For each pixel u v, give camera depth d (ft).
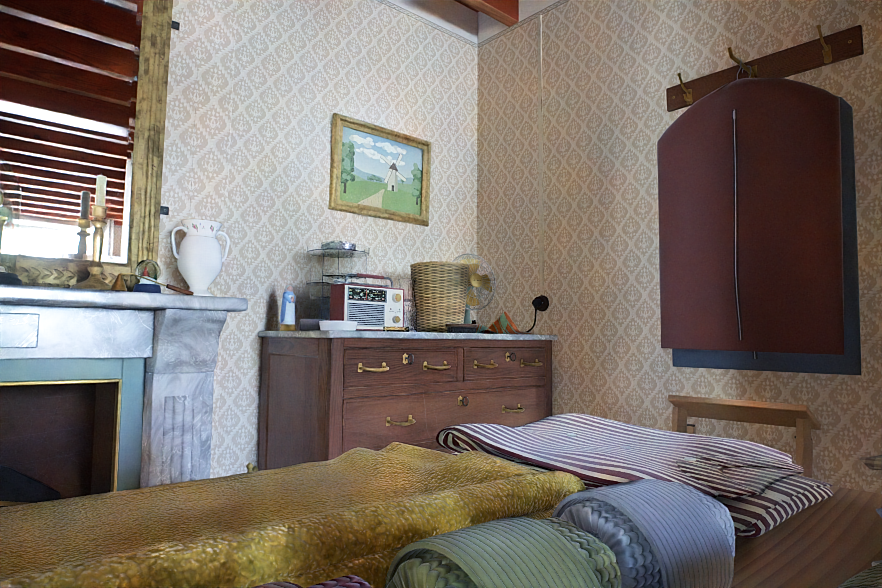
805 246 5.334
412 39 8.835
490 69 9.517
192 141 5.519
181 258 4.997
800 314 5.372
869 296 5.412
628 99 7.523
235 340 6.743
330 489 1.425
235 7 5.881
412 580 0.667
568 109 8.253
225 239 5.680
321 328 5.861
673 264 6.332
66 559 0.948
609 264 7.584
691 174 6.230
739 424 6.226
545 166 8.506
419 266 7.371
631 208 7.392
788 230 5.438
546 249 8.393
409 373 6.296
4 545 1.004
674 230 6.358
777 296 5.509
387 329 6.562
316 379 5.891
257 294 6.955
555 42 8.510
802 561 1.142
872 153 5.462
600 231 7.721
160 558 0.742
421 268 7.349
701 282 6.066
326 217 7.651
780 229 5.494
